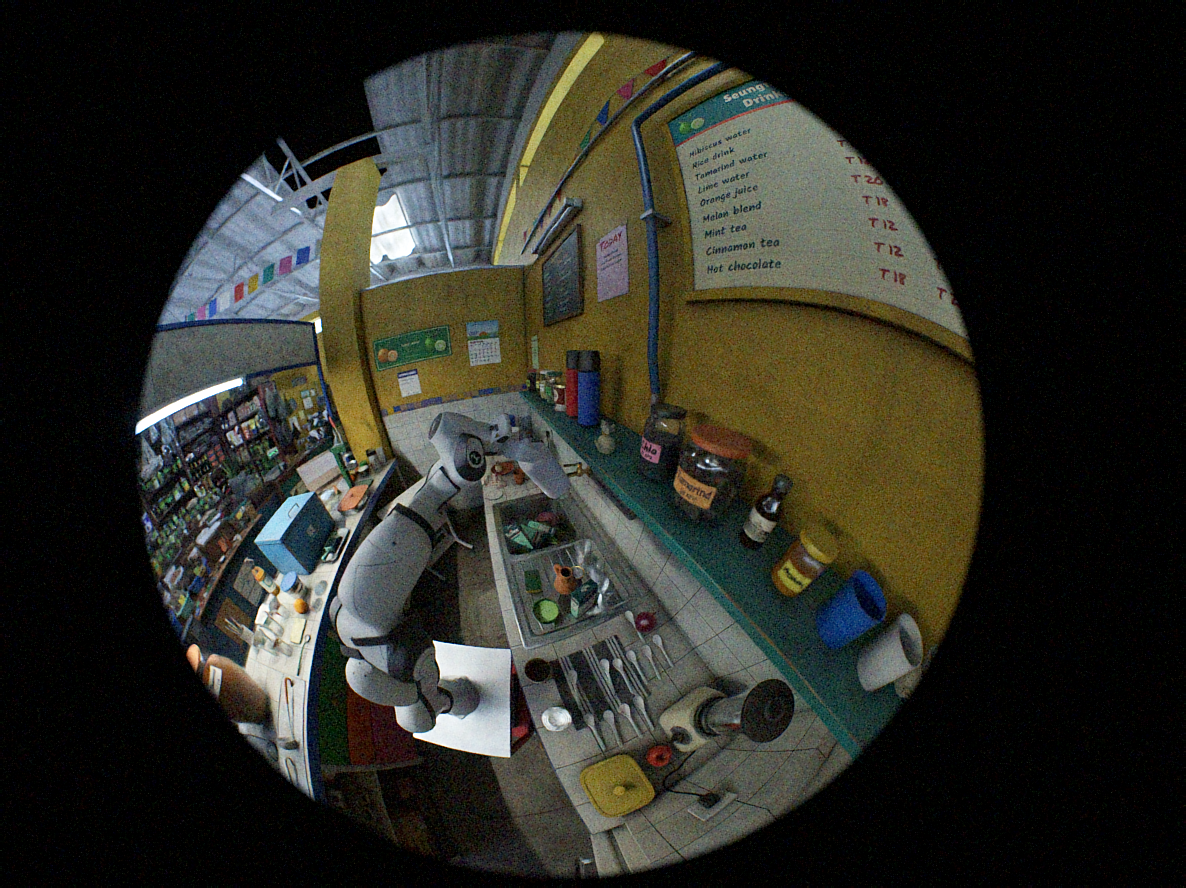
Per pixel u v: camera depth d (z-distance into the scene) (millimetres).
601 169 343
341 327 1032
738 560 234
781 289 164
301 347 768
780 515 203
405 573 229
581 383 658
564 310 956
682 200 217
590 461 539
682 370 455
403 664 157
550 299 1090
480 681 491
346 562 723
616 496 875
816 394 180
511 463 1635
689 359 425
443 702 277
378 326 1281
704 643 427
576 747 234
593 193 450
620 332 638
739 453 240
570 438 654
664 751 163
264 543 352
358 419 1440
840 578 123
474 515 2349
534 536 1125
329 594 505
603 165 323
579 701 369
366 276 1072
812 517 204
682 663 432
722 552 254
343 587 160
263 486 1070
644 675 426
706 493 276
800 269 116
